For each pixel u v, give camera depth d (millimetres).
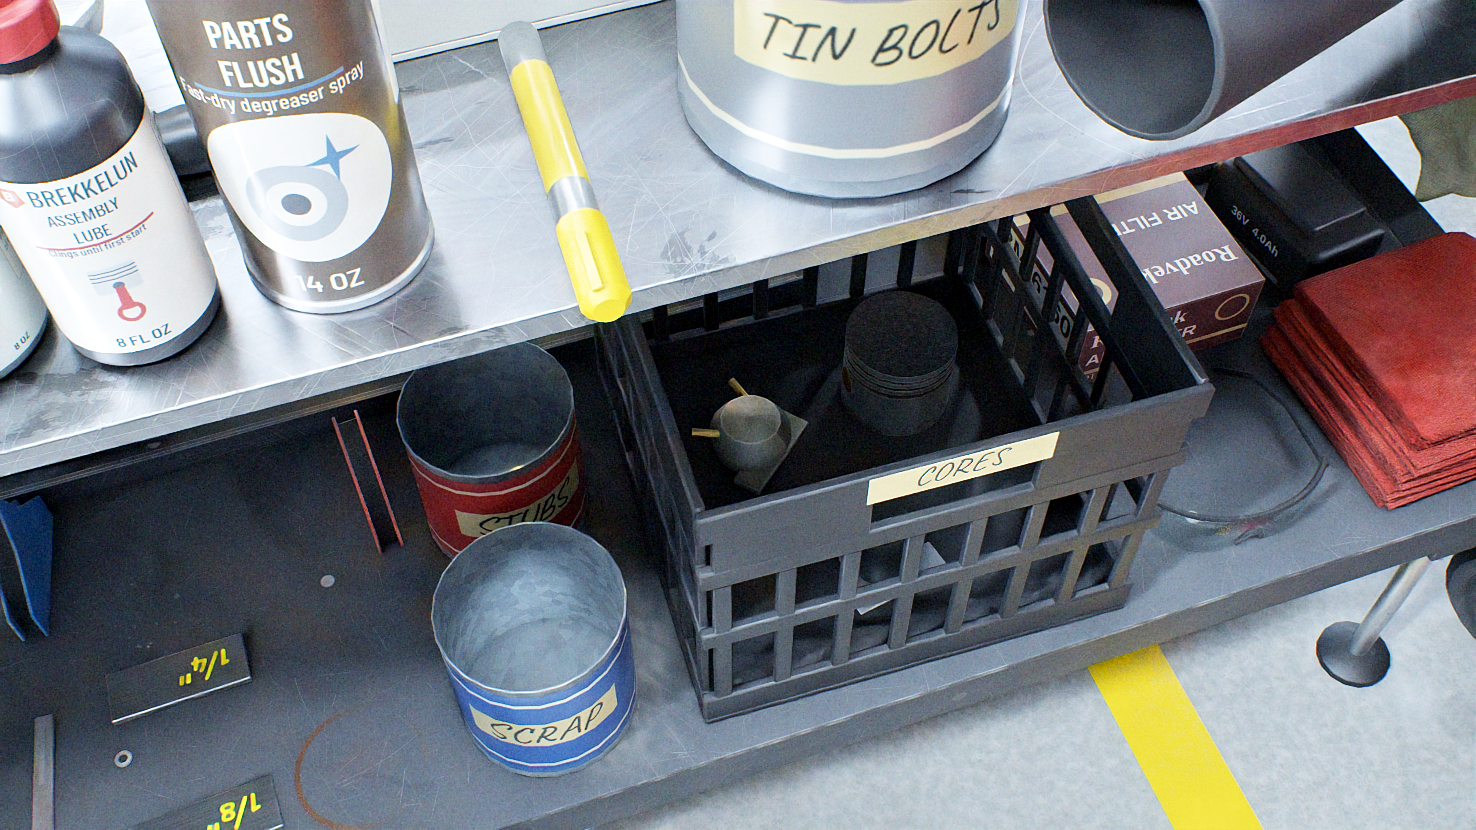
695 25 507
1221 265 1223
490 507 1062
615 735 1040
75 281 448
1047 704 1386
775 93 497
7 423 472
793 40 476
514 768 1034
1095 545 1122
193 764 1046
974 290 1258
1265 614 1441
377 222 478
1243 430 1214
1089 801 1329
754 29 481
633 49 580
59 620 1117
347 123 443
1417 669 1404
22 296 475
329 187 456
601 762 1045
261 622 1115
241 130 434
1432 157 1374
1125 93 495
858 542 917
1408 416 1121
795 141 510
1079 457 916
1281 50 452
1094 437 901
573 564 1040
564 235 501
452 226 523
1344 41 579
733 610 1108
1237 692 1392
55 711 1072
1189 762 1349
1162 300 1201
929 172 526
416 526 1165
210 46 410
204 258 482
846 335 1167
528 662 1089
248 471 1198
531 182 536
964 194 530
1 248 461
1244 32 437
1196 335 1245
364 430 1222
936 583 991
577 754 1019
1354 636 1385
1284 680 1398
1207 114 452
